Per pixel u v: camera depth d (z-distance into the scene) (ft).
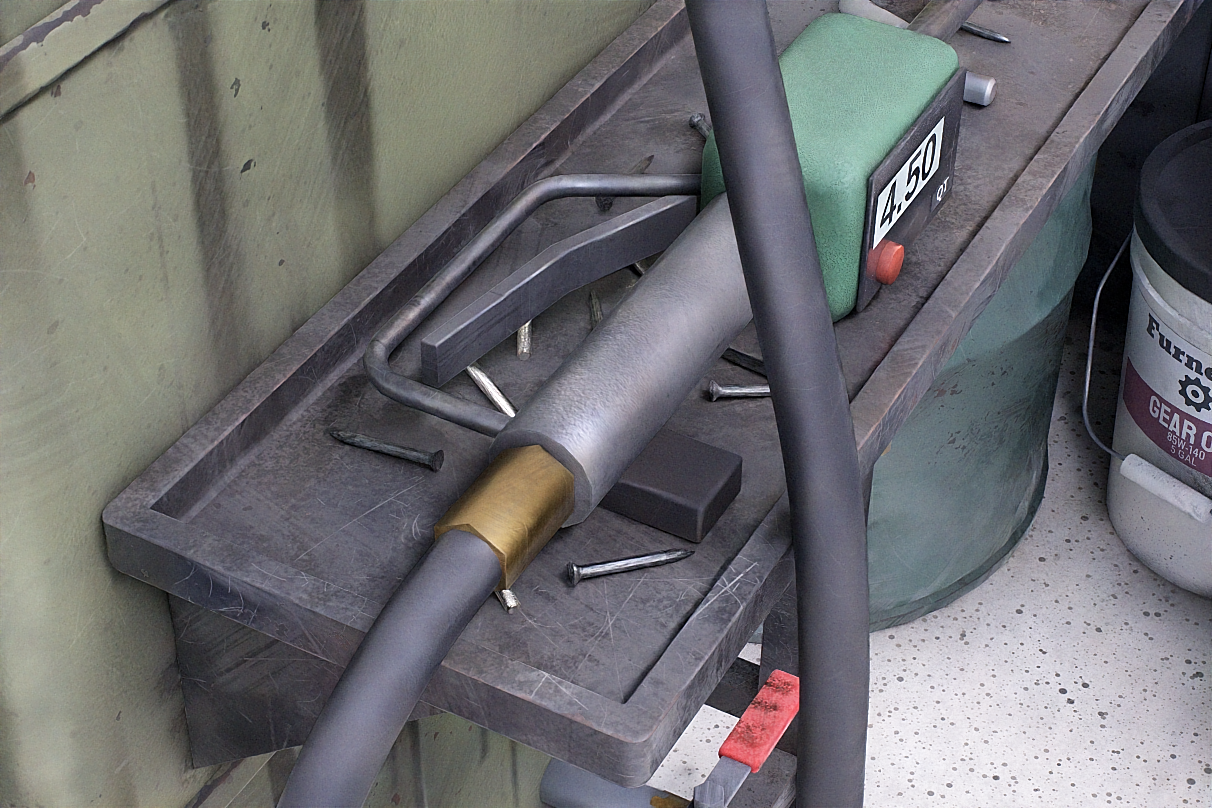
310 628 2.218
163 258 2.262
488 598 2.287
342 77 2.454
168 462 2.360
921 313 2.576
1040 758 6.489
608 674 2.208
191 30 2.181
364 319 2.587
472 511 2.161
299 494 2.403
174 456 2.367
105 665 2.406
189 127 2.230
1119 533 7.185
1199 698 6.678
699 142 2.939
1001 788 6.401
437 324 2.634
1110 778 6.434
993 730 6.570
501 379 2.557
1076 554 7.150
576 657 2.225
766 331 2.167
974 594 7.004
